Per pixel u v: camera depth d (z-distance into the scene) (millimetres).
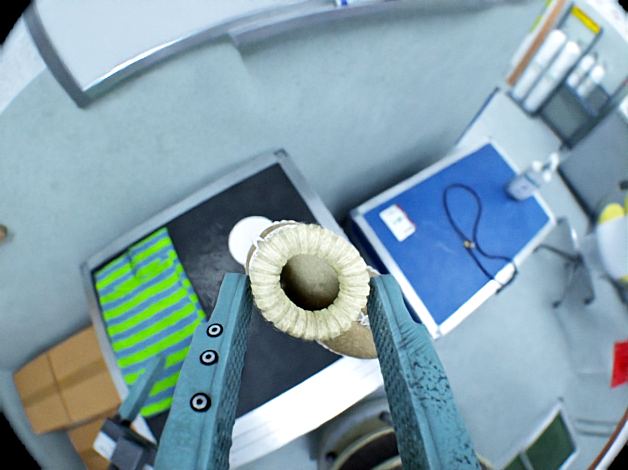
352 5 324
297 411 397
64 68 200
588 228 1213
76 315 676
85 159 339
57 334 677
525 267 1484
